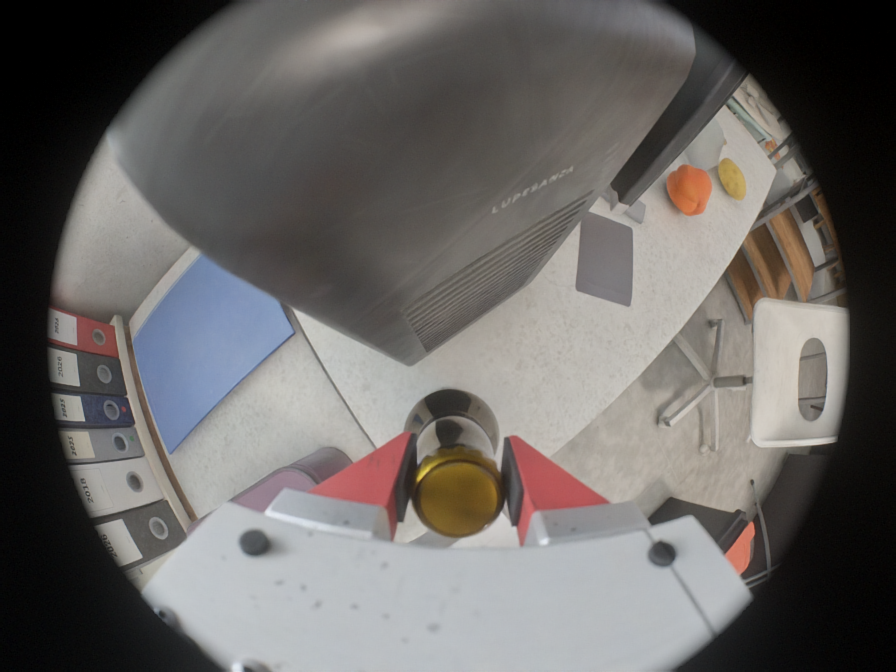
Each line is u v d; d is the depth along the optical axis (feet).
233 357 1.064
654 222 1.146
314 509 0.185
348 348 1.034
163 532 0.760
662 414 3.333
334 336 1.041
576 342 1.047
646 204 1.162
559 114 0.183
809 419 3.233
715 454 3.218
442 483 0.262
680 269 1.109
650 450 3.255
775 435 1.572
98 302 0.907
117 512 0.524
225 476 1.029
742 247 3.021
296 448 1.064
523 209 0.338
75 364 0.596
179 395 1.028
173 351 1.061
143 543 0.559
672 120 0.429
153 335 1.072
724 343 3.507
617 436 3.291
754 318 1.916
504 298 0.950
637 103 0.214
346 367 1.024
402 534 1.016
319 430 1.079
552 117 0.183
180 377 1.042
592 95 0.173
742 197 1.102
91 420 0.615
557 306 1.068
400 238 0.230
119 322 1.073
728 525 1.755
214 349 1.067
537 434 0.993
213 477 1.024
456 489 0.261
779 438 1.496
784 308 1.699
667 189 1.146
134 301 1.206
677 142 0.449
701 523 2.187
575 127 0.213
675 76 0.178
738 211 1.202
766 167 1.359
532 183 0.282
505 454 0.320
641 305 1.076
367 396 1.008
